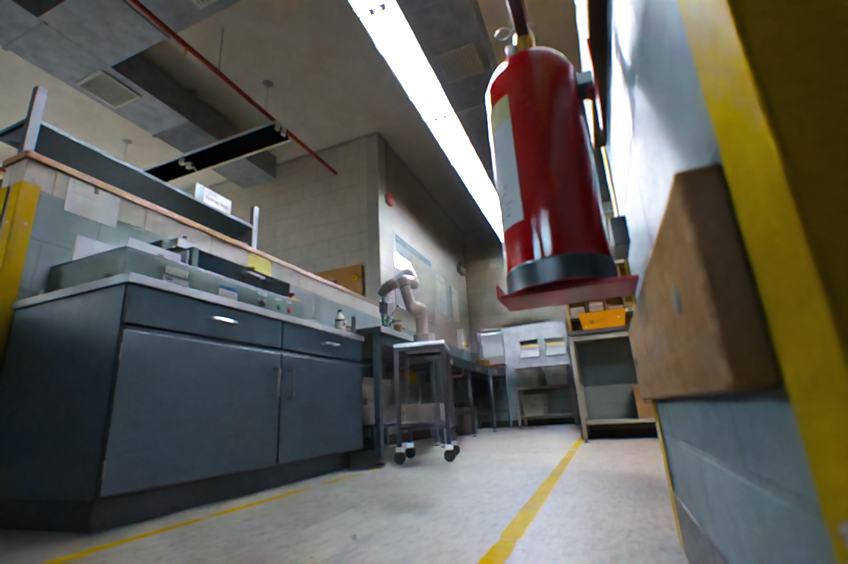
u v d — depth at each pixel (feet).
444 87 12.823
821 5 0.643
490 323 24.209
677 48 1.052
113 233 6.538
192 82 13.580
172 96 13.057
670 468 2.610
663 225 1.092
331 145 17.163
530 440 12.249
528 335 23.237
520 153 1.987
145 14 9.569
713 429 1.345
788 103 0.628
